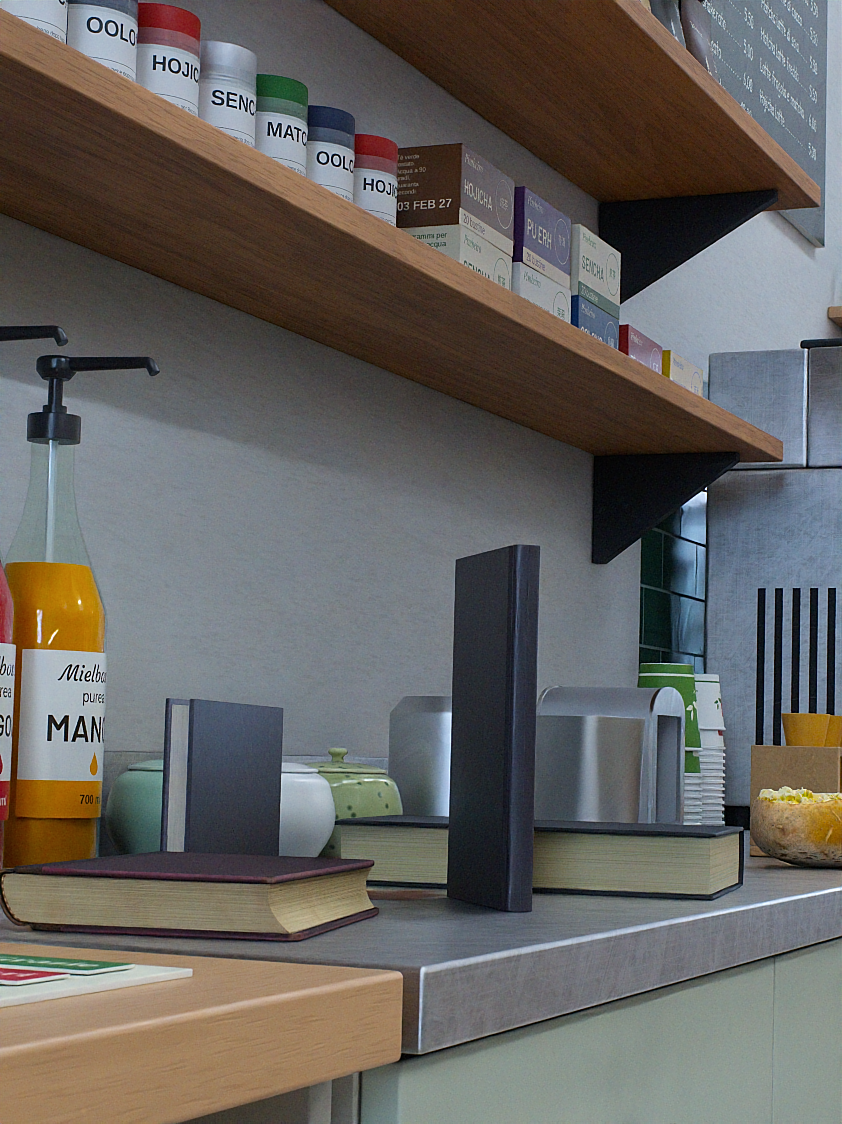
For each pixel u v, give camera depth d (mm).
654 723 2133
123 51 1375
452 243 1871
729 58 3087
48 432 1361
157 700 1671
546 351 1931
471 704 1278
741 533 2768
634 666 2724
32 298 1522
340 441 1966
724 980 1312
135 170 1361
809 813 1790
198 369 1733
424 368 2034
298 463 1890
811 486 2737
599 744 1901
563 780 1913
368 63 2027
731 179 2490
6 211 1476
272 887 983
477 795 1258
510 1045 994
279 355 1860
